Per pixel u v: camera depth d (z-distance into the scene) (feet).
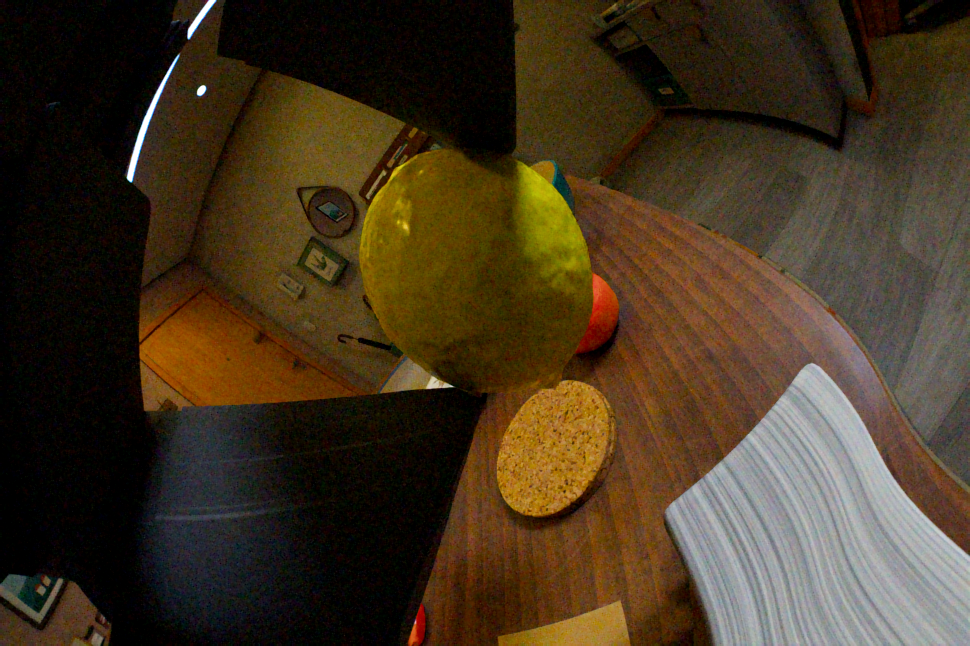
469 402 0.252
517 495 0.643
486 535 0.683
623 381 0.636
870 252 0.852
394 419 0.200
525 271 0.193
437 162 0.207
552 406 0.727
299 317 8.450
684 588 0.275
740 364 0.415
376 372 9.422
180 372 5.354
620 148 6.206
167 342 5.469
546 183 0.222
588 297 0.234
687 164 4.287
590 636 0.325
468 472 0.902
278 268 7.686
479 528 0.717
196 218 6.617
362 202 6.913
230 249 7.347
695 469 0.394
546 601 0.444
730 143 3.468
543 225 0.199
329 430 0.171
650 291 0.703
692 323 0.551
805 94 1.193
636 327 0.686
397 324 0.226
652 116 5.709
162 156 3.863
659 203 4.526
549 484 0.592
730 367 0.431
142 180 3.638
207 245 7.239
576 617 0.374
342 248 7.467
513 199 0.193
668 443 0.466
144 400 4.247
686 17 2.212
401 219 0.199
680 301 0.606
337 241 7.373
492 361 0.216
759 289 0.434
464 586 0.617
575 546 0.487
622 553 0.405
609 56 5.107
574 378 0.774
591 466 0.537
